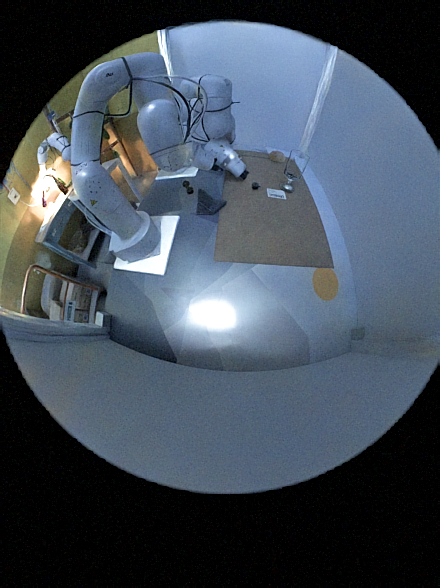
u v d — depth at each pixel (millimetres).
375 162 179
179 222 410
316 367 217
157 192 475
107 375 109
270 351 269
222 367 255
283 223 408
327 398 93
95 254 1219
